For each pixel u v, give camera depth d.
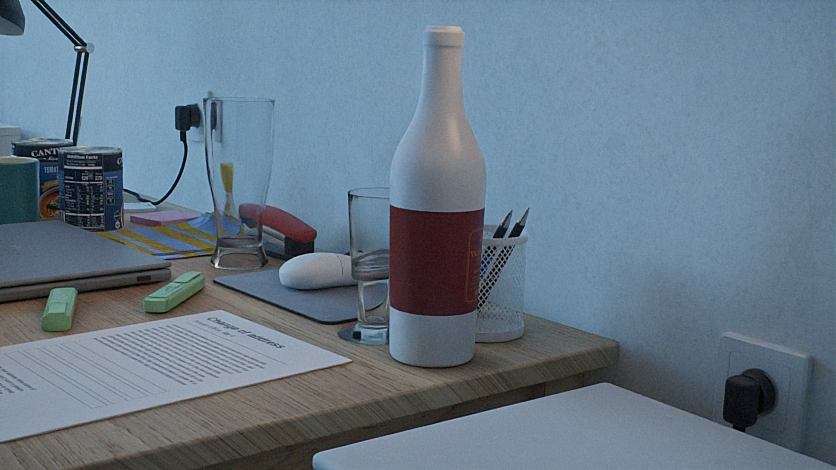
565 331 0.987
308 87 1.374
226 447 0.704
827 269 0.806
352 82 1.293
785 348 0.837
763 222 0.847
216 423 0.719
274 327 0.969
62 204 1.411
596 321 1.003
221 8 1.544
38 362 0.836
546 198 1.042
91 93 1.985
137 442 0.681
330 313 1.011
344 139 1.318
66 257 1.142
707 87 0.878
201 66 1.613
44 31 2.161
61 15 2.074
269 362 0.855
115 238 1.358
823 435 0.822
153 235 1.387
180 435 0.695
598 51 0.970
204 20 1.591
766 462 0.693
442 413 0.882
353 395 0.786
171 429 0.706
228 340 0.915
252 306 1.044
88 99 2.000
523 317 1.035
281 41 1.418
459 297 0.850
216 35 1.564
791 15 0.811
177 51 1.674
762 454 0.707
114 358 0.852
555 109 1.021
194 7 1.613
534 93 1.042
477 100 1.111
